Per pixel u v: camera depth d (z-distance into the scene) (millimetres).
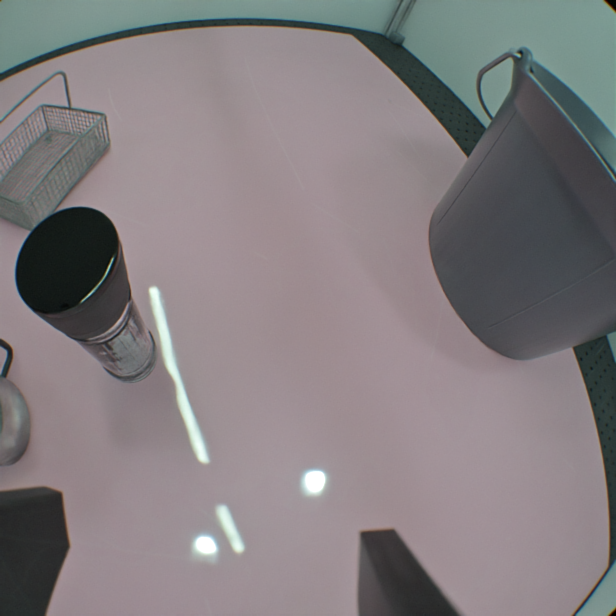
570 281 205
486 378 319
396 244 354
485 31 438
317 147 386
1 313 221
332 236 336
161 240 289
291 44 506
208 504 217
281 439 251
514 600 220
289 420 258
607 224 151
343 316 305
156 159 324
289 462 245
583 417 340
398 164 413
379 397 283
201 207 313
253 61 448
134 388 237
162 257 283
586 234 172
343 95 456
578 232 178
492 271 272
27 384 209
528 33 355
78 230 120
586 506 288
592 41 241
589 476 307
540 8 291
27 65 357
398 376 295
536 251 220
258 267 303
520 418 312
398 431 275
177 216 303
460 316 336
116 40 422
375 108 462
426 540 240
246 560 205
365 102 463
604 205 145
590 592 226
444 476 268
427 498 256
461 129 519
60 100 332
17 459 178
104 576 167
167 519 204
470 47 494
